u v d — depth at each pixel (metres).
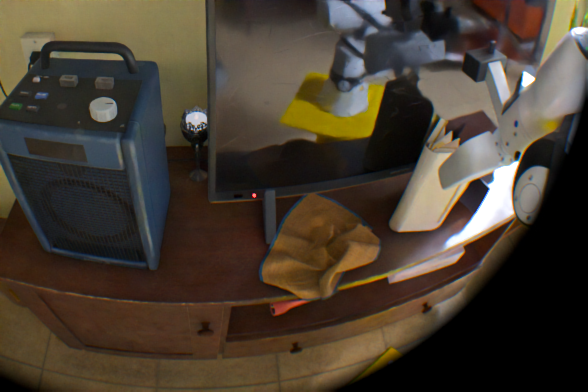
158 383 0.582
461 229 0.442
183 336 0.542
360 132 0.536
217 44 0.487
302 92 0.510
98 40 0.783
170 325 0.515
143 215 0.439
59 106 0.452
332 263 0.456
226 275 0.483
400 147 0.550
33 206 0.485
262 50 0.489
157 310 0.473
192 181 0.702
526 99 0.276
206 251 0.535
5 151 0.426
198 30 0.769
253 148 0.546
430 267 0.575
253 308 0.626
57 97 0.471
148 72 0.532
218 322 0.493
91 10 0.761
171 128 0.854
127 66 0.527
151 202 0.479
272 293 0.437
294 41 0.484
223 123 0.530
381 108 0.520
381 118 0.527
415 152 0.557
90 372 0.602
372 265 0.445
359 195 0.606
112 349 0.605
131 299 0.441
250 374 0.597
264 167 0.560
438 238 0.447
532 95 0.264
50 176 0.441
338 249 0.478
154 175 0.505
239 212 0.615
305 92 0.510
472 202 0.474
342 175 0.570
